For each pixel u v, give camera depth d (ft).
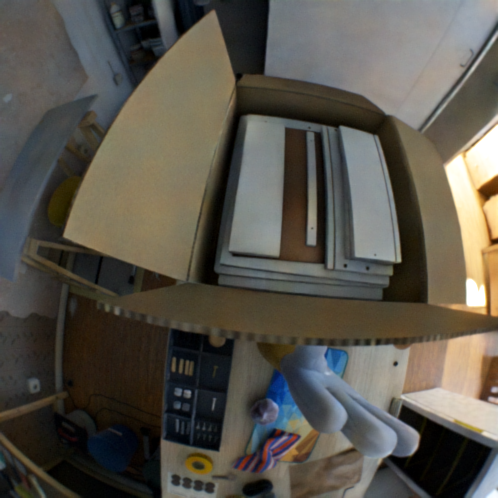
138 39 3.679
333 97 1.339
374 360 1.248
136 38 3.581
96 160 0.402
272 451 1.051
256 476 1.007
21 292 2.411
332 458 1.029
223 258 1.189
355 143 1.235
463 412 1.616
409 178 1.136
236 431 1.130
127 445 2.469
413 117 3.623
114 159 0.460
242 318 0.411
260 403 1.111
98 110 3.599
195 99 0.817
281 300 0.736
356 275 1.161
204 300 0.554
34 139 1.920
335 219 1.186
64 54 1.898
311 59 3.008
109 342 3.484
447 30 1.178
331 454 1.048
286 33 2.532
